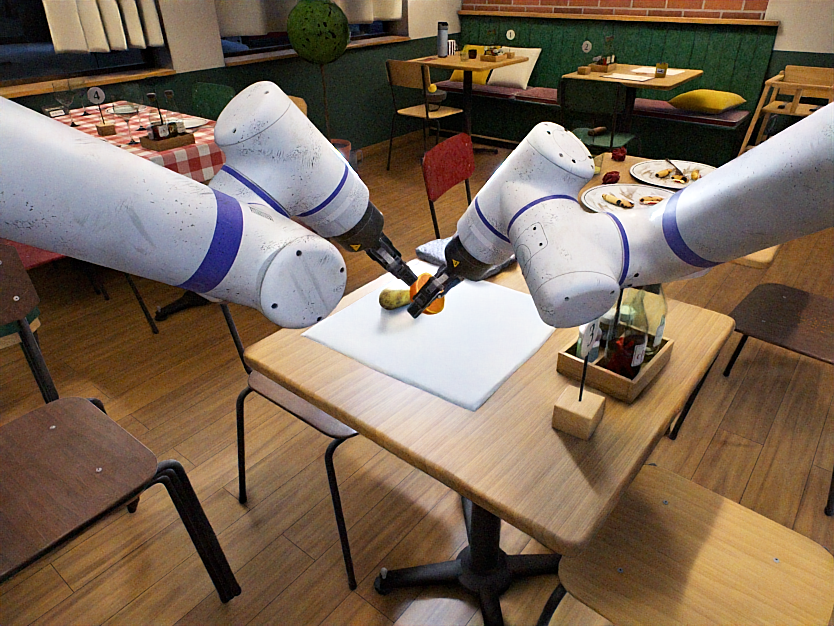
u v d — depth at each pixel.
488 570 1.445
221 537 1.628
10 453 1.176
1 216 0.408
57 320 2.661
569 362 0.992
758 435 1.949
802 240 3.308
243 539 1.621
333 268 0.593
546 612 1.005
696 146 4.061
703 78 4.257
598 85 3.228
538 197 0.724
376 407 0.945
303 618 1.421
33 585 1.509
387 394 0.973
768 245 0.577
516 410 0.934
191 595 1.478
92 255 0.464
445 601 1.454
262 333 2.541
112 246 0.461
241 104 0.677
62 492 1.088
